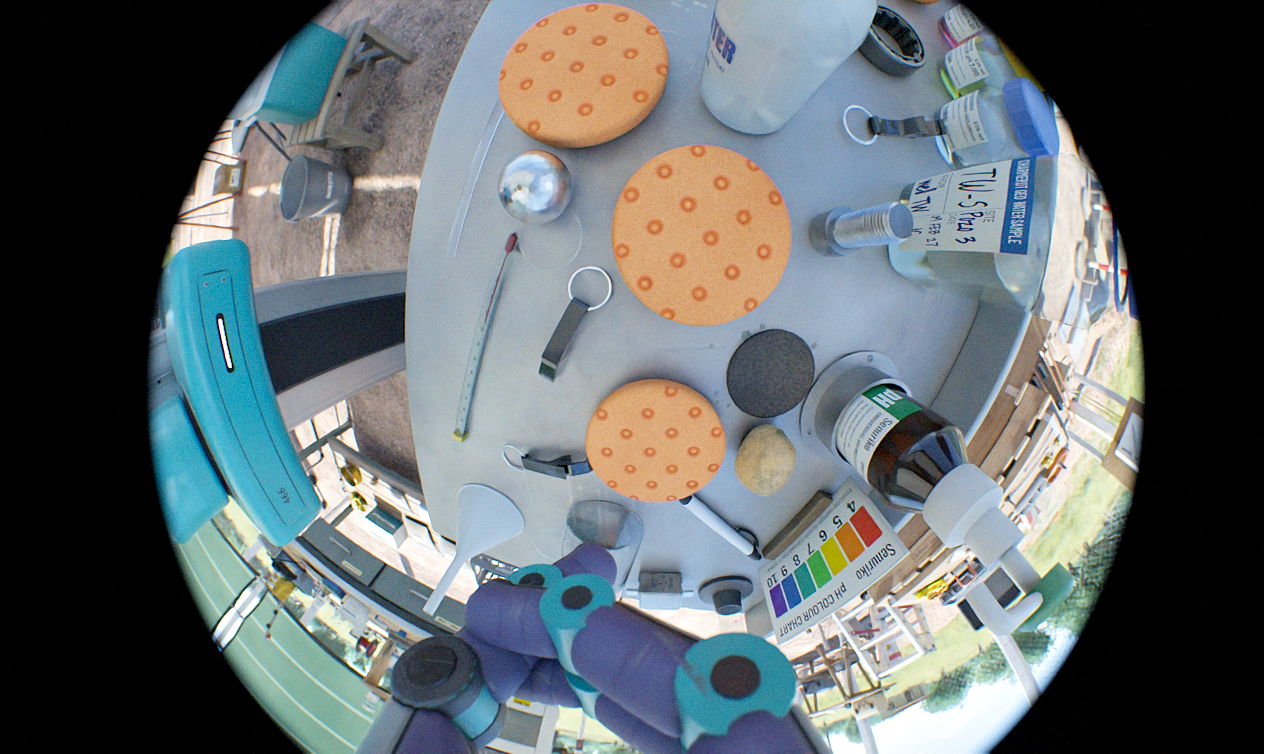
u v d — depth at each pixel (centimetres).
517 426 21.5
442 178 13.9
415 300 17.6
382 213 78.4
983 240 6.9
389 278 45.6
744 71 7.4
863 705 136.4
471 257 16.3
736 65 7.3
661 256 13.7
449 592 204.3
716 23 5.9
